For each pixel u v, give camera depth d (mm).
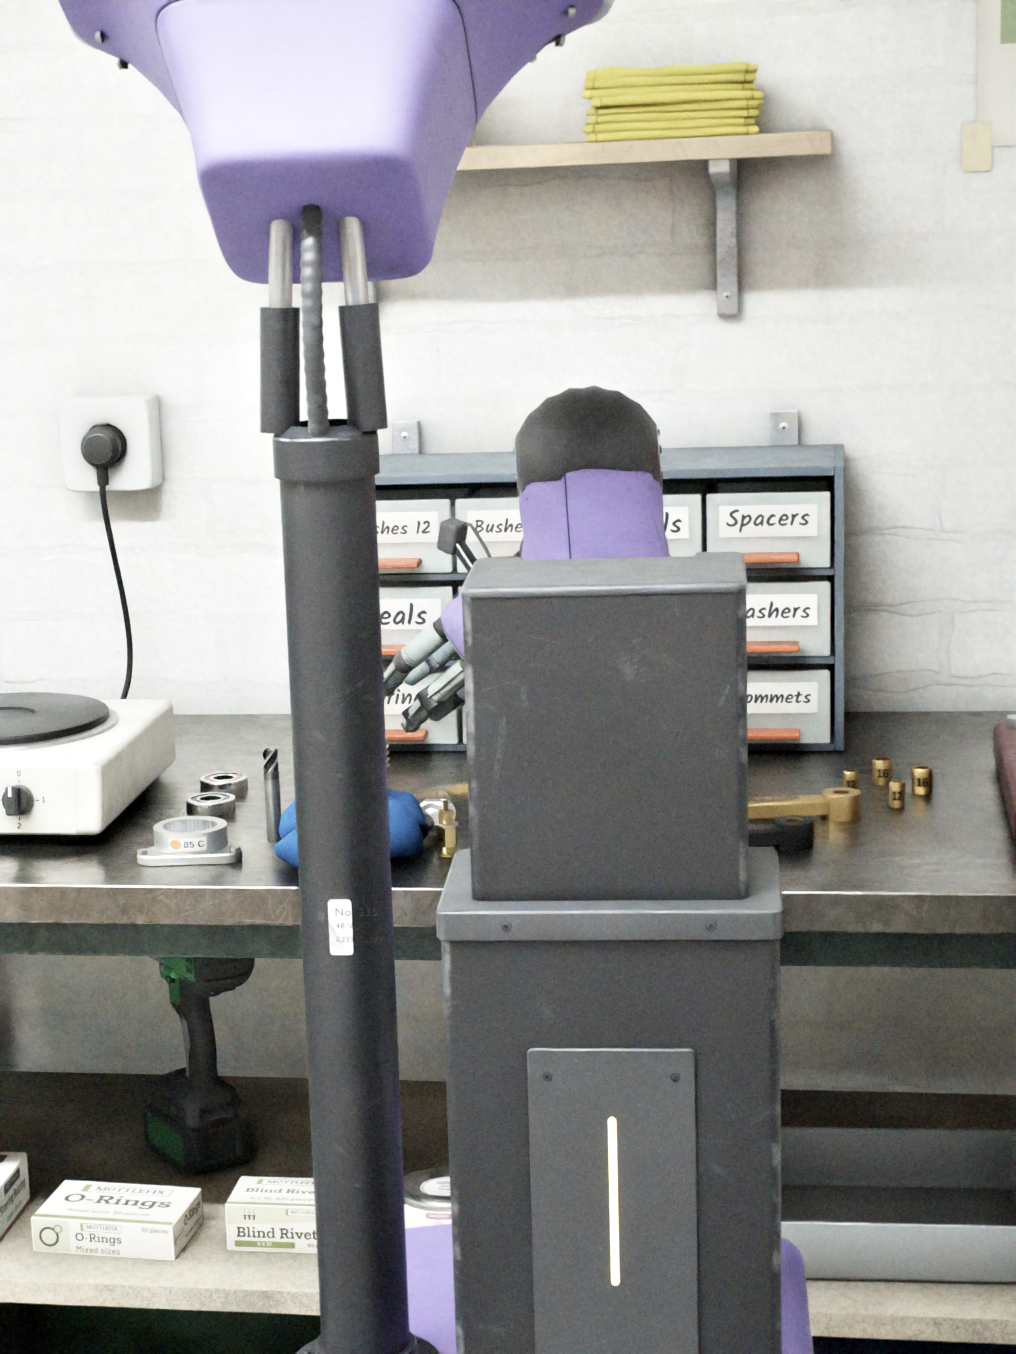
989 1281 2014
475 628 1305
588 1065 1332
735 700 1295
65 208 2433
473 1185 1358
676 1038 1324
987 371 2311
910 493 2348
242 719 2489
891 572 2368
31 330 2467
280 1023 2583
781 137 2134
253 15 1374
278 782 2044
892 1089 2481
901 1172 2201
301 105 1368
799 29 2274
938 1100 2392
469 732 1319
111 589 2512
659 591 1287
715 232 2327
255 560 2478
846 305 2321
